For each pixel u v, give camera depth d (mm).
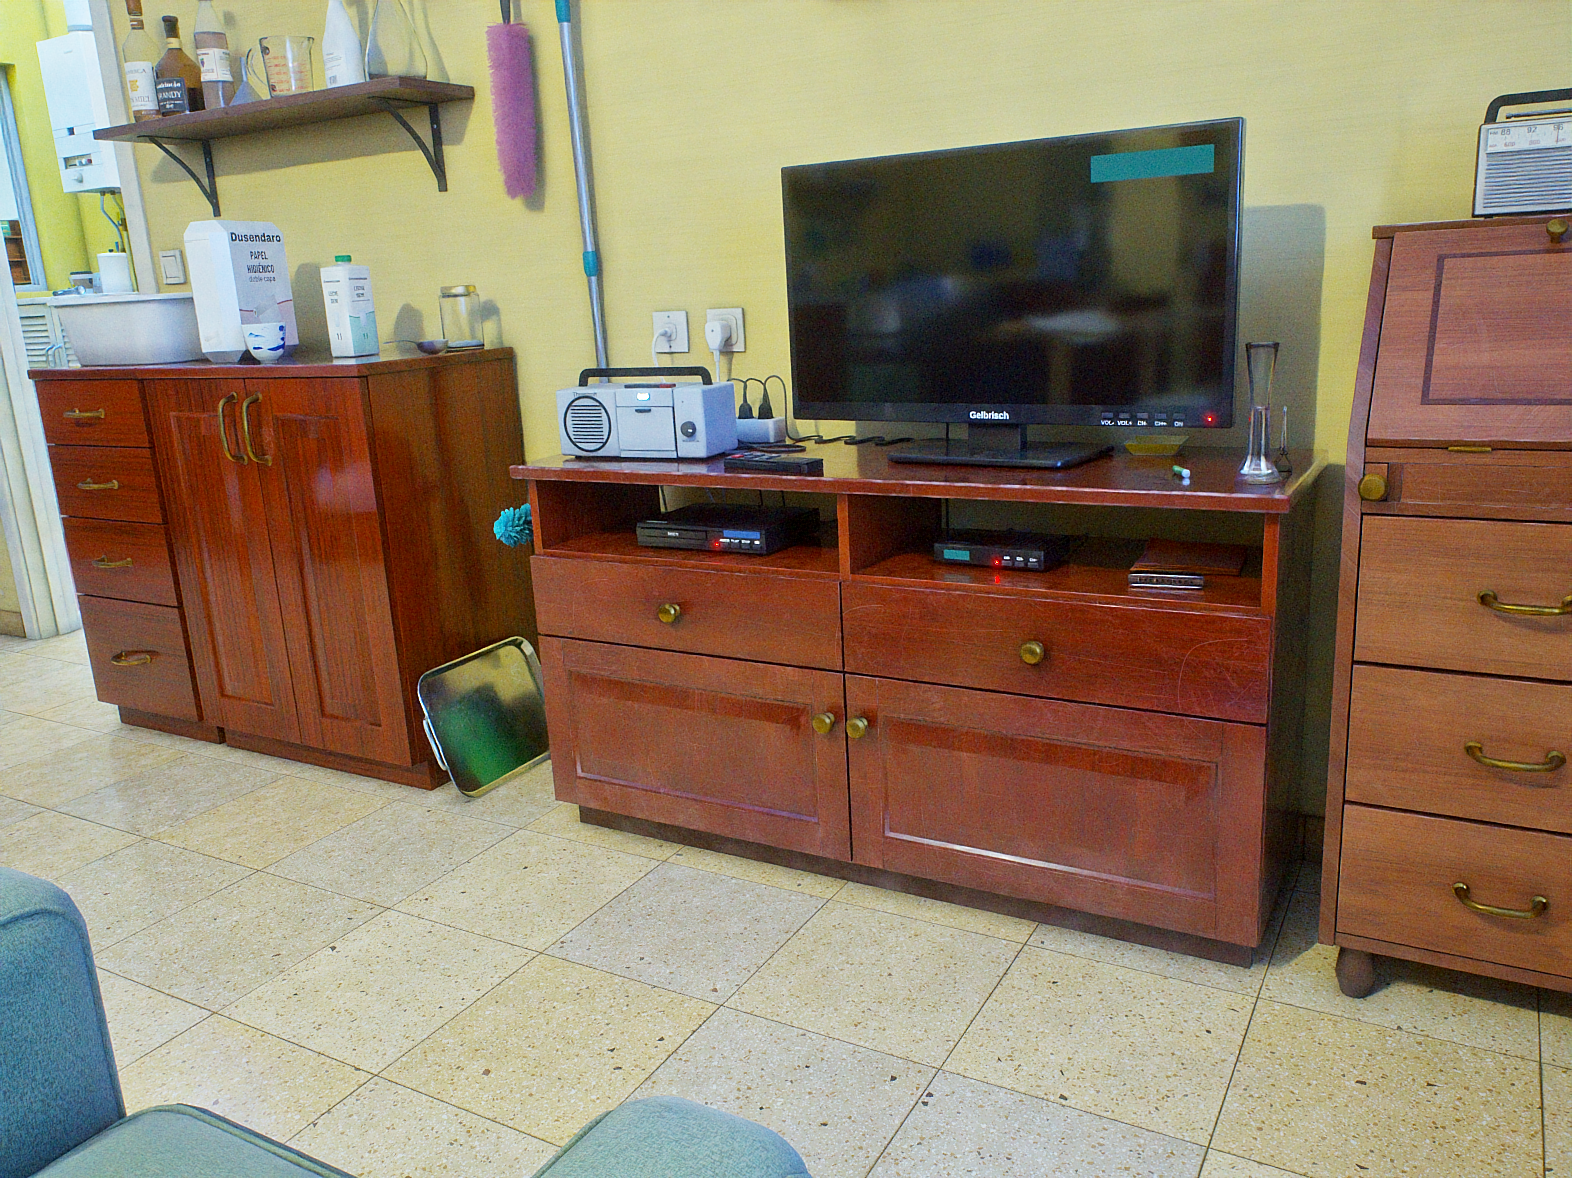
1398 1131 1425
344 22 2538
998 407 1908
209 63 2757
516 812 2424
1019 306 1851
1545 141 1554
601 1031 1699
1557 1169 1354
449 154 2624
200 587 2704
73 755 2869
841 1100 1531
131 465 2722
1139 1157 1406
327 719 2592
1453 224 1569
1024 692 1780
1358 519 1503
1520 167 1573
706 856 2195
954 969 1801
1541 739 1460
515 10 2453
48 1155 899
